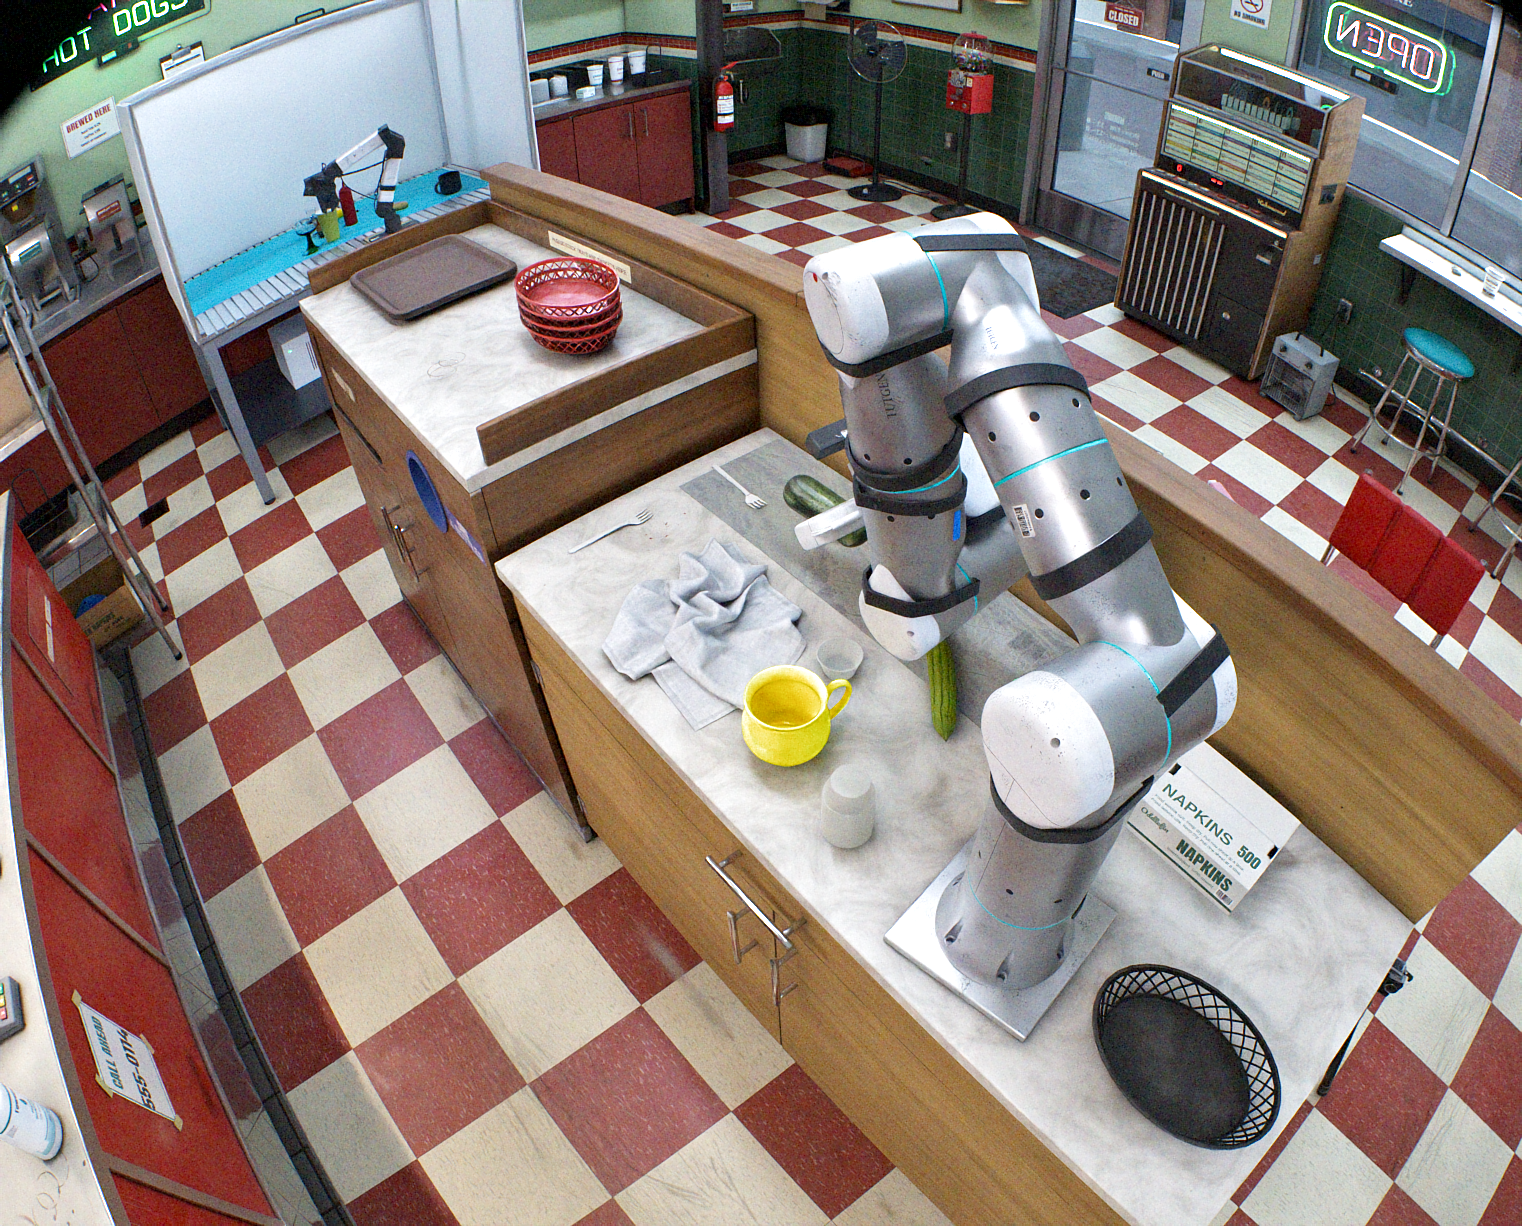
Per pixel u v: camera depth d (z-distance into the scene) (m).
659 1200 1.595
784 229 4.395
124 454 3.221
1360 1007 0.914
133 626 2.304
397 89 2.877
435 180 3.160
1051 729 0.629
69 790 1.438
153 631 2.566
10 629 1.363
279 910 1.957
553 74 3.913
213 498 3.024
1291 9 2.501
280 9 2.674
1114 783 0.647
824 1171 1.638
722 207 4.563
